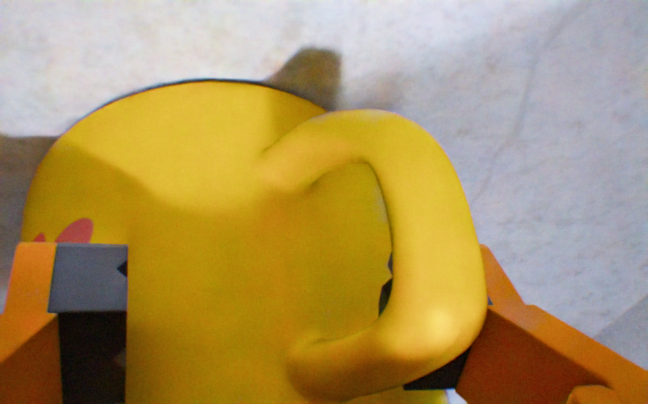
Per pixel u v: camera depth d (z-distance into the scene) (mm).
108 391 103
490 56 168
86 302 95
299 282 124
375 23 156
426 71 168
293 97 160
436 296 82
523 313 106
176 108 148
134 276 123
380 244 145
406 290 83
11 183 174
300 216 135
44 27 144
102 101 160
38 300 94
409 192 88
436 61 166
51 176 152
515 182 203
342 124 106
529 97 179
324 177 146
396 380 92
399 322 84
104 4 143
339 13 153
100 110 155
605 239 231
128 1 143
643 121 192
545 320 105
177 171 137
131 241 128
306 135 118
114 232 131
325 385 102
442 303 81
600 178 208
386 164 92
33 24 143
